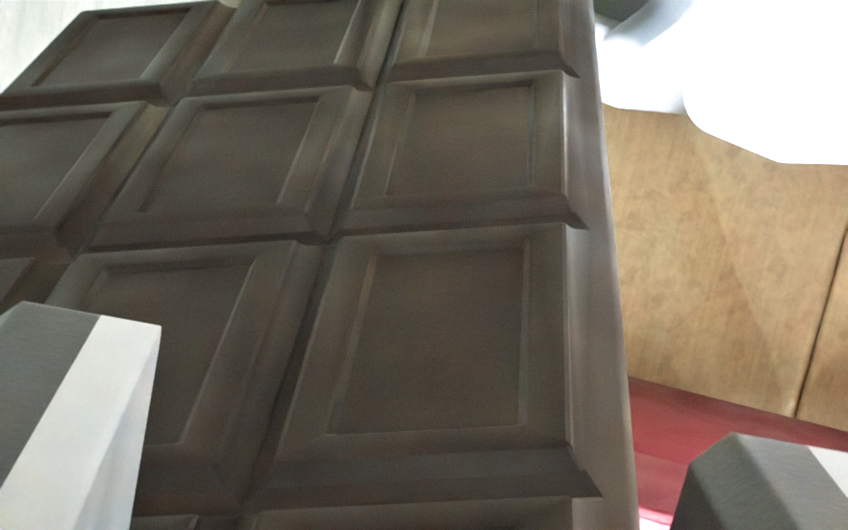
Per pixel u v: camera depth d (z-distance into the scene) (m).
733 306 0.403
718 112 0.285
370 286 0.128
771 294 0.397
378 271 0.131
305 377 0.114
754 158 0.398
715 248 0.404
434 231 0.136
